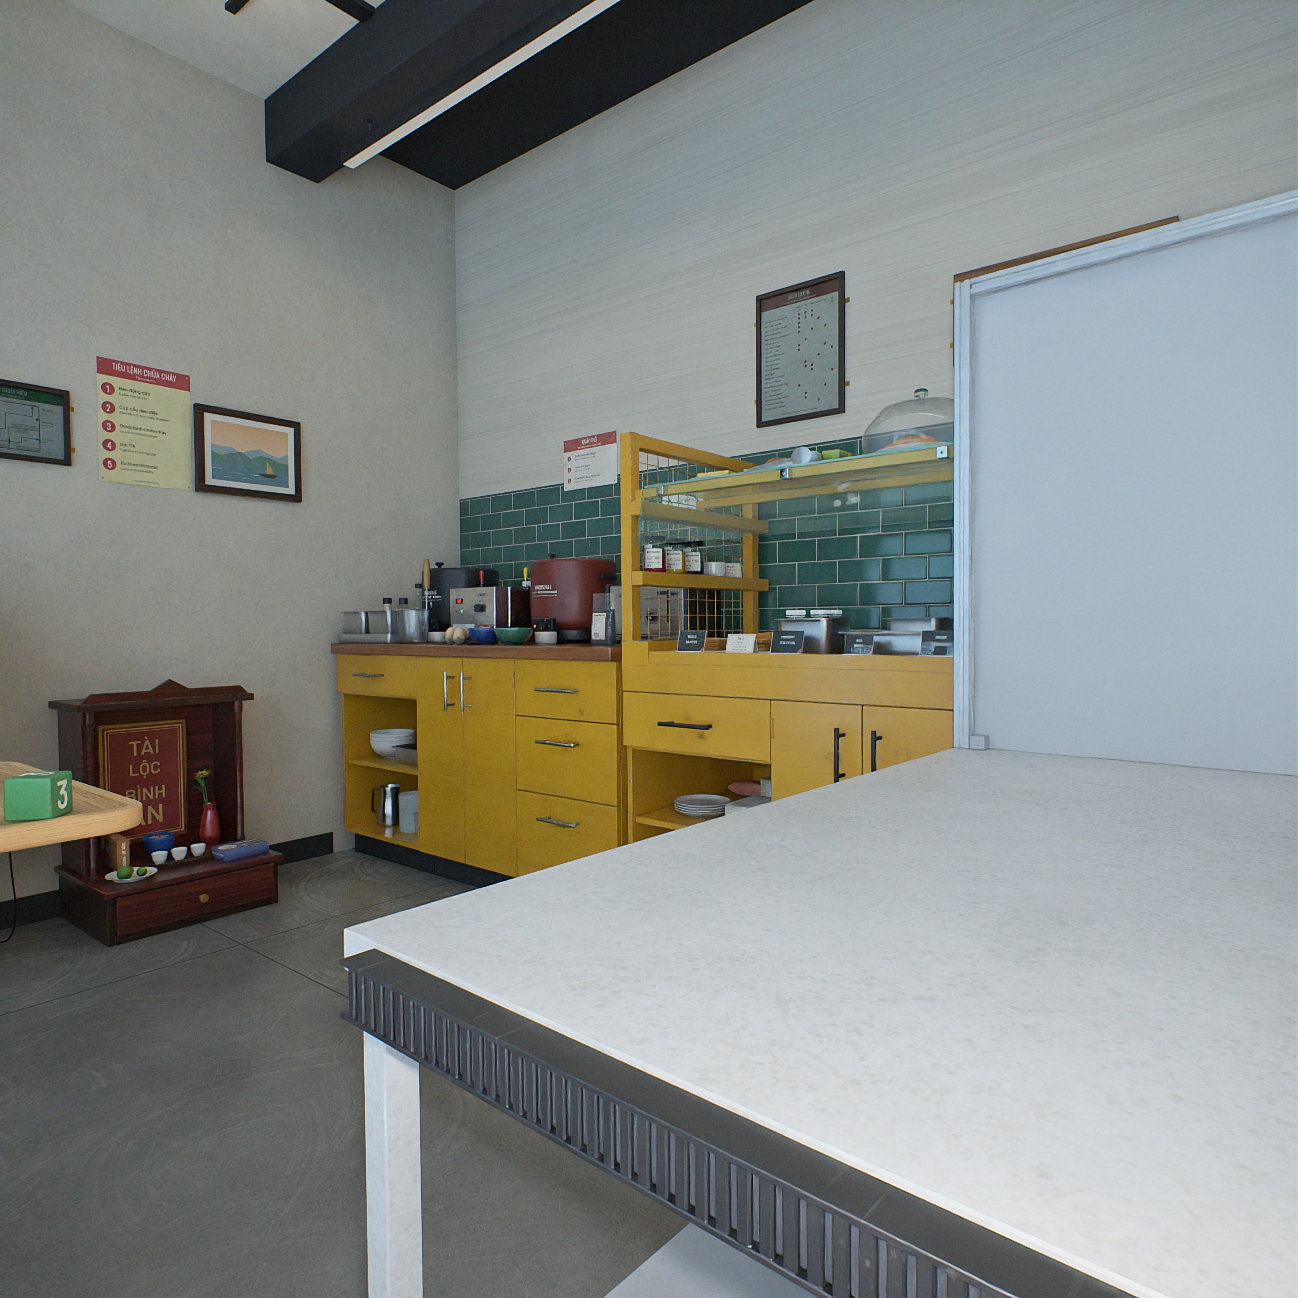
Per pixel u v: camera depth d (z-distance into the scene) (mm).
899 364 2641
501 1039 507
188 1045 1925
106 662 2895
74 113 2803
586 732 2601
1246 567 1352
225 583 3199
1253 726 1352
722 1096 439
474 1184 1438
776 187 2900
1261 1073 457
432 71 2766
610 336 3398
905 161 2611
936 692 1875
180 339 3066
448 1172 1470
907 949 634
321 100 3028
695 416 3143
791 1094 440
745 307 2992
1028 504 1568
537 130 3512
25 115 2700
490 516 3894
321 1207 1384
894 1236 342
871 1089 444
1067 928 674
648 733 2405
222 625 3192
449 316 3979
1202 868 833
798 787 2102
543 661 2713
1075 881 795
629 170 3311
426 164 3764
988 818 1052
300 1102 1690
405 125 2874
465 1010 546
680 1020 523
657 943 650
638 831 2500
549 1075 481
